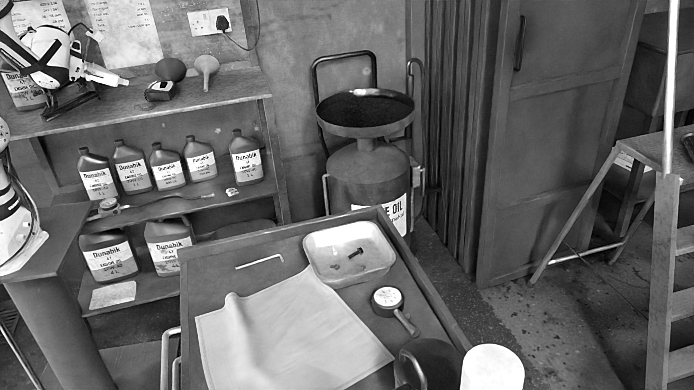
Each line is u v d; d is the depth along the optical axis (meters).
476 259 2.189
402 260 1.009
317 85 2.101
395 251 1.034
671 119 1.338
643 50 2.009
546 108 1.798
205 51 1.956
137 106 1.748
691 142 1.446
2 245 1.282
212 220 2.379
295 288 0.959
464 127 1.963
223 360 0.827
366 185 1.908
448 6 1.871
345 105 2.066
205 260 1.050
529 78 1.707
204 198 1.953
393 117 1.991
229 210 2.378
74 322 1.556
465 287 2.166
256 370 0.797
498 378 0.516
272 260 1.036
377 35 2.151
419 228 2.541
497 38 1.681
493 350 0.546
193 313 0.923
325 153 2.162
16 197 1.344
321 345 0.839
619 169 2.517
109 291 2.100
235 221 2.417
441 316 0.857
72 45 1.586
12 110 1.798
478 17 1.683
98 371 1.676
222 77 1.948
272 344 0.848
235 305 0.895
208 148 2.032
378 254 1.024
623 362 1.796
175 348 1.973
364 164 1.935
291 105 2.202
